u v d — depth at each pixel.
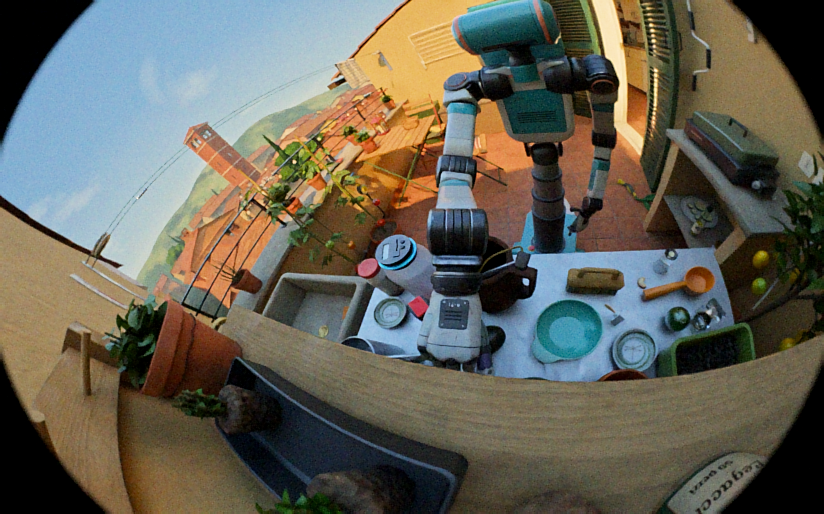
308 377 0.147
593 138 0.591
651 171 1.097
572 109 0.444
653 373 0.229
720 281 0.217
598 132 0.553
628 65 1.682
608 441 0.052
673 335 0.243
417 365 0.124
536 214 0.936
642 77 1.542
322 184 1.579
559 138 0.552
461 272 0.264
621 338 0.295
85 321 0.125
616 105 1.551
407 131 1.750
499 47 0.335
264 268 1.267
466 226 0.258
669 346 0.216
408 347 0.497
